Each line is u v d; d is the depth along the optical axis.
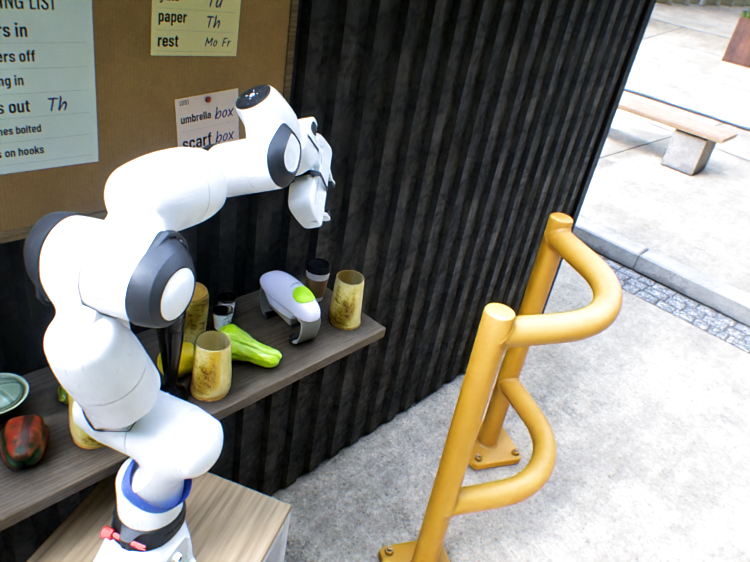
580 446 2.767
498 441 2.665
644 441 2.861
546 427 2.233
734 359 3.565
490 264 2.734
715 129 6.314
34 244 0.770
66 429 1.195
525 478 2.014
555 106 2.455
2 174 1.069
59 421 1.208
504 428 2.788
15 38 0.988
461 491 1.931
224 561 1.201
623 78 2.787
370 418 2.560
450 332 2.725
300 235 1.721
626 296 3.993
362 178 1.799
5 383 1.169
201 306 1.408
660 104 8.953
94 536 1.202
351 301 1.562
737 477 2.757
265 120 1.078
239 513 1.295
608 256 4.405
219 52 1.258
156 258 0.750
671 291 4.139
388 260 2.097
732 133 6.276
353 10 1.485
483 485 1.968
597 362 3.329
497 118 2.177
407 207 2.066
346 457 2.504
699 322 3.850
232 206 1.497
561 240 2.075
